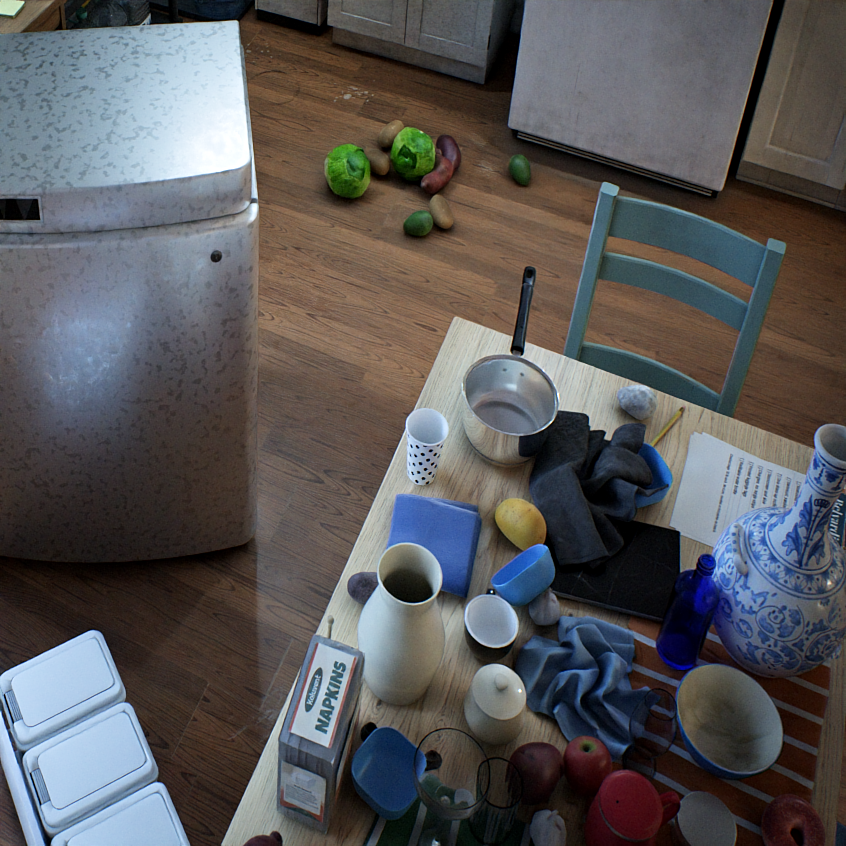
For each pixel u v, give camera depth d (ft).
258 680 8.469
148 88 7.948
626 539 5.943
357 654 5.003
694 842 4.722
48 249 7.334
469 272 11.483
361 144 13.112
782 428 9.829
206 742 8.148
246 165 7.270
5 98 7.967
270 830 5.035
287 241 11.976
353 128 13.344
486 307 11.115
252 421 8.447
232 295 7.669
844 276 11.142
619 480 5.997
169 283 7.526
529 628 5.660
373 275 11.531
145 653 8.683
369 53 14.485
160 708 8.356
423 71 14.128
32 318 7.680
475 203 12.251
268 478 9.797
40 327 7.721
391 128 12.905
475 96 13.685
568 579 5.801
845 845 5.801
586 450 6.273
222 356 7.963
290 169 12.849
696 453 6.356
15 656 8.724
